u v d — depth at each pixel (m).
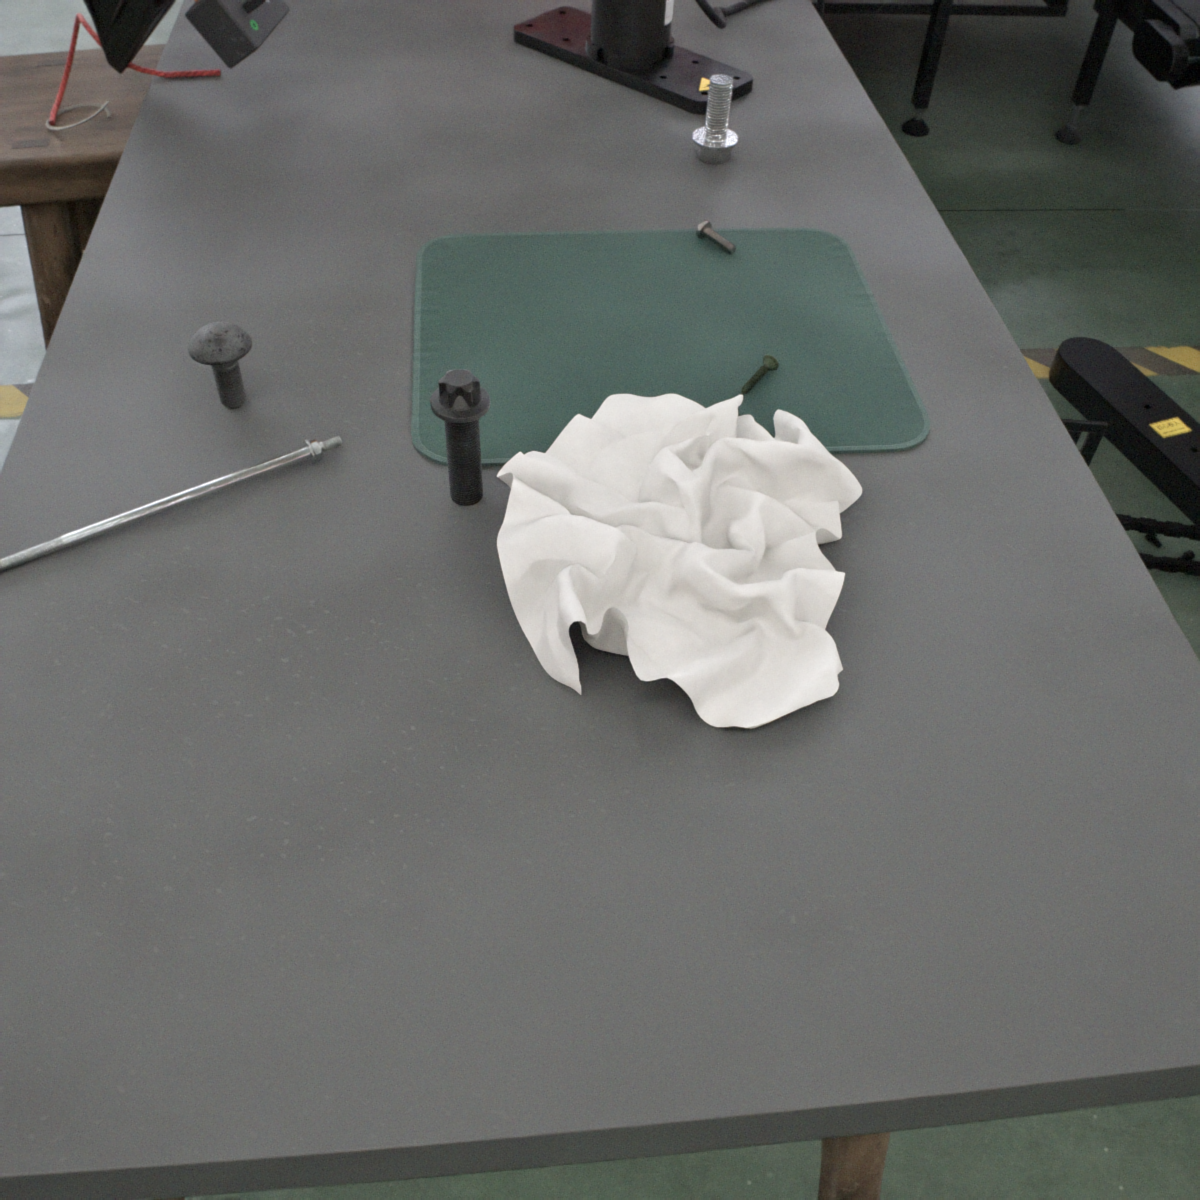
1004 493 0.573
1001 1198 0.925
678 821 0.440
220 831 0.430
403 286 0.679
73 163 0.865
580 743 0.462
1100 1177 0.937
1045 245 1.942
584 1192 0.920
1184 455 1.500
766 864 0.428
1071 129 2.201
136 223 0.719
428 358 0.628
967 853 0.434
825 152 0.812
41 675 0.476
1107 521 0.561
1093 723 0.477
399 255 0.702
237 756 0.453
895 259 0.718
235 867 0.420
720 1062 0.378
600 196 0.758
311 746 0.457
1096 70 2.110
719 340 0.648
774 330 0.657
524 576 0.495
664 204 0.754
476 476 0.542
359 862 0.423
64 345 0.631
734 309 0.670
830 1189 0.728
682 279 0.689
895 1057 0.380
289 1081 0.369
